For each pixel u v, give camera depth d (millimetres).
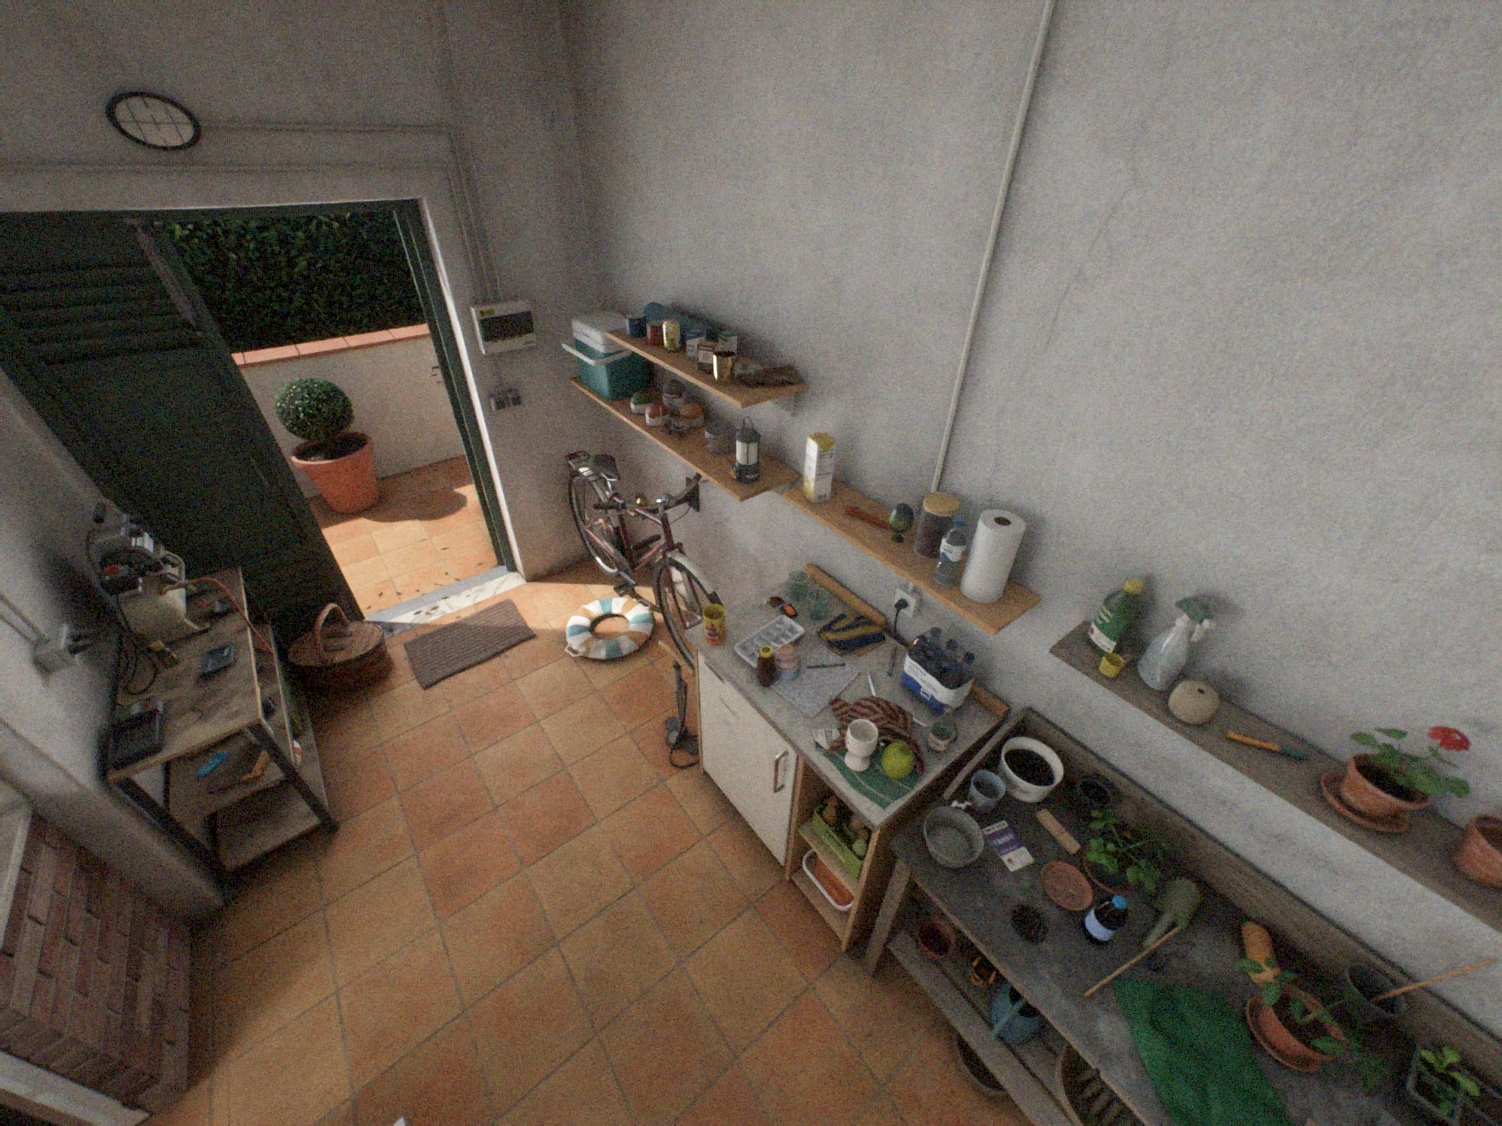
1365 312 978
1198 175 1075
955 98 1355
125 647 2326
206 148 2109
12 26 1797
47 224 2105
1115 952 1391
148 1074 1746
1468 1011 1225
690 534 3280
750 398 1970
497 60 2456
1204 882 1518
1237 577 1246
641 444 3376
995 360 1504
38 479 2259
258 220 4378
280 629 3215
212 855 2219
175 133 1995
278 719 2438
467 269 2746
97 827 1873
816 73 1620
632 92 2291
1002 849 1574
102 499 2268
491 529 3764
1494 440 927
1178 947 1403
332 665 2947
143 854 1998
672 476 3209
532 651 3316
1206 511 1248
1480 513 964
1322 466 1081
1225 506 1219
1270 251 1036
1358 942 1330
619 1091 1846
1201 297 1130
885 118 1506
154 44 1948
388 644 3354
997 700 1880
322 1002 2033
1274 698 1274
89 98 1929
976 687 1923
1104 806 1577
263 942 2178
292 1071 1898
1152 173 1124
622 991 2046
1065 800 1690
